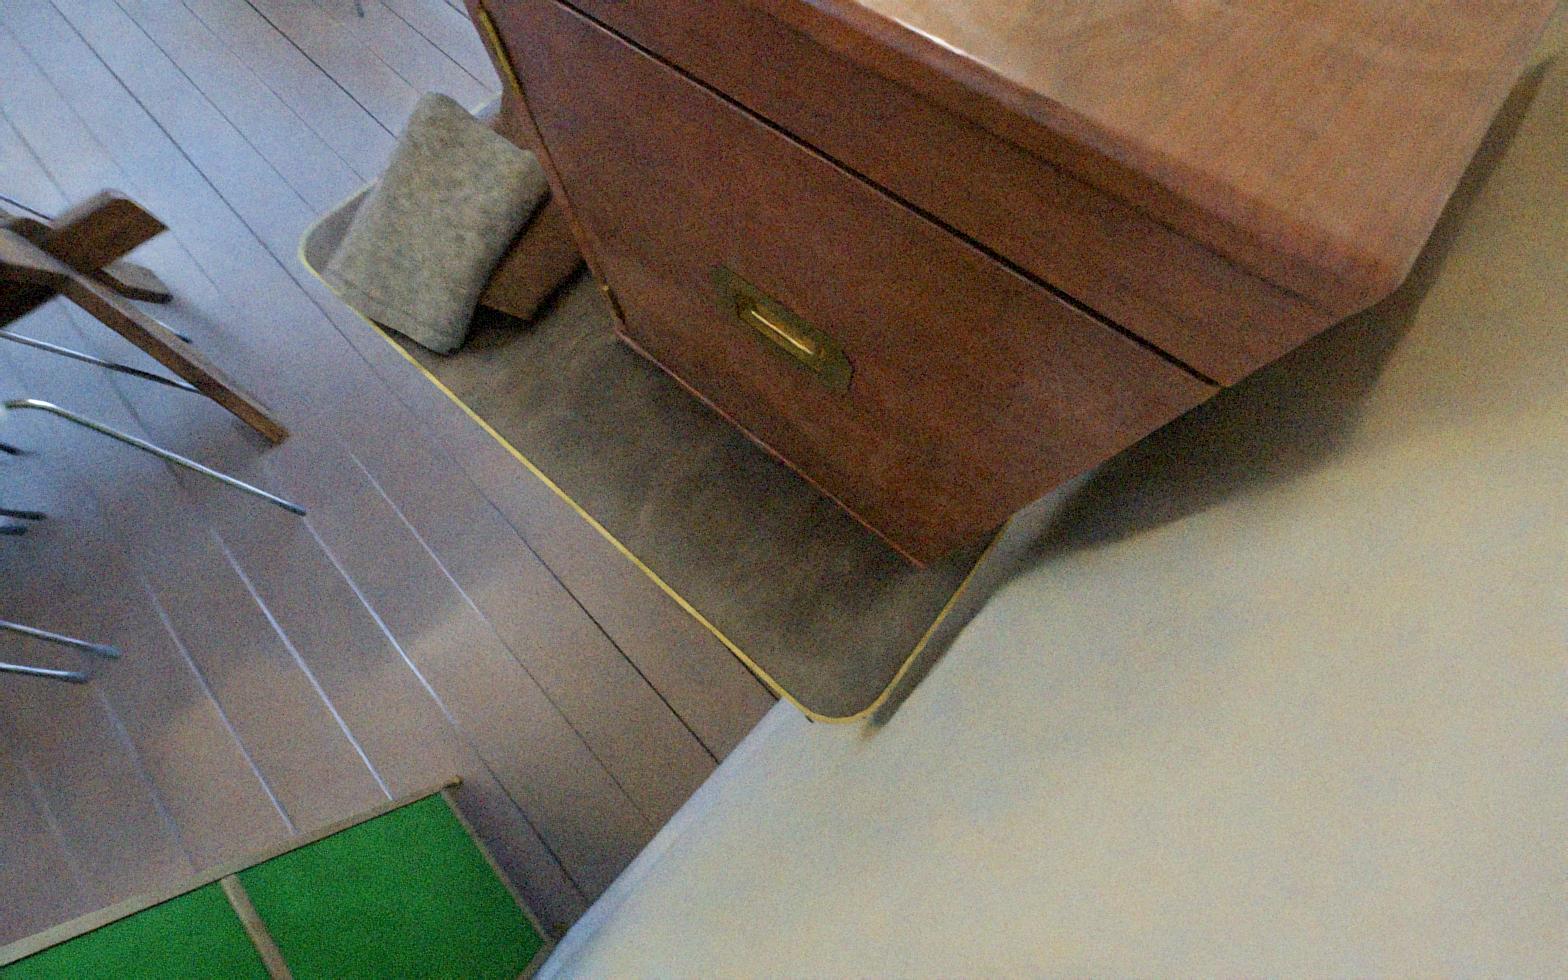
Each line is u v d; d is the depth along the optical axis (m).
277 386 1.309
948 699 0.292
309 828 0.989
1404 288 0.219
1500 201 0.209
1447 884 0.070
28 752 1.040
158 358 1.120
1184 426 0.322
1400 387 0.167
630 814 0.989
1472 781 0.077
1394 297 0.220
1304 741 0.102
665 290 0.311
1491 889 0.067
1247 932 0.085
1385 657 0.102
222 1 1.823
